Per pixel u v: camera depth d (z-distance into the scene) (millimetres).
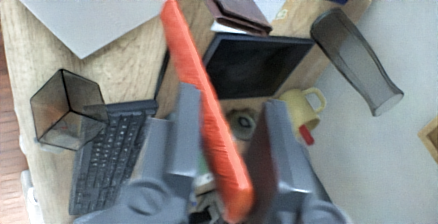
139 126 685
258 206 102
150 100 661
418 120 690
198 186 1140
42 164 676
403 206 745
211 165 111
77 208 856
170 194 79
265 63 717
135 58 562
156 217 73
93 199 861
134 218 72
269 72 751
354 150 853
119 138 681
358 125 831
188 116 99
